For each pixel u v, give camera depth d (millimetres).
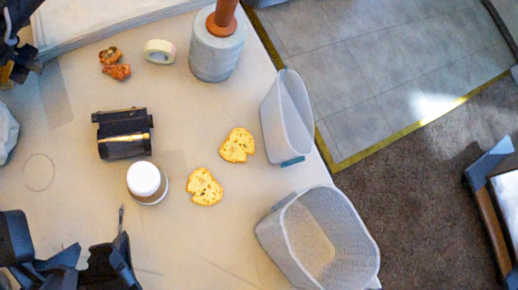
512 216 1460
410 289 1421
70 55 573
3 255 230
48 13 545
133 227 535
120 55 576
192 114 603
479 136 1730
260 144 619
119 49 598
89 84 570
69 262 360
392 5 1789
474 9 2027
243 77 641
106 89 576
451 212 1563
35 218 495
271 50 1519
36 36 530
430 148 1619
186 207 564
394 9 1784
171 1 608
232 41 514
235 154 599
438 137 1644
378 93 1605
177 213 558
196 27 506
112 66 570
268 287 563
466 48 1878
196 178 574
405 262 1438
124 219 535
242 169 601
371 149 1520
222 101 621
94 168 541
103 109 567
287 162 574
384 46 1690
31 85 542
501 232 1485
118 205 537
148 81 598
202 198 568
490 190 1665
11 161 504
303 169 626
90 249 289
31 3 332
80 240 508
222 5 448
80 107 557
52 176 519
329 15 1651
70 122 547
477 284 1512
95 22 563
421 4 1863
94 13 567
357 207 1446
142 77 597
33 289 248
